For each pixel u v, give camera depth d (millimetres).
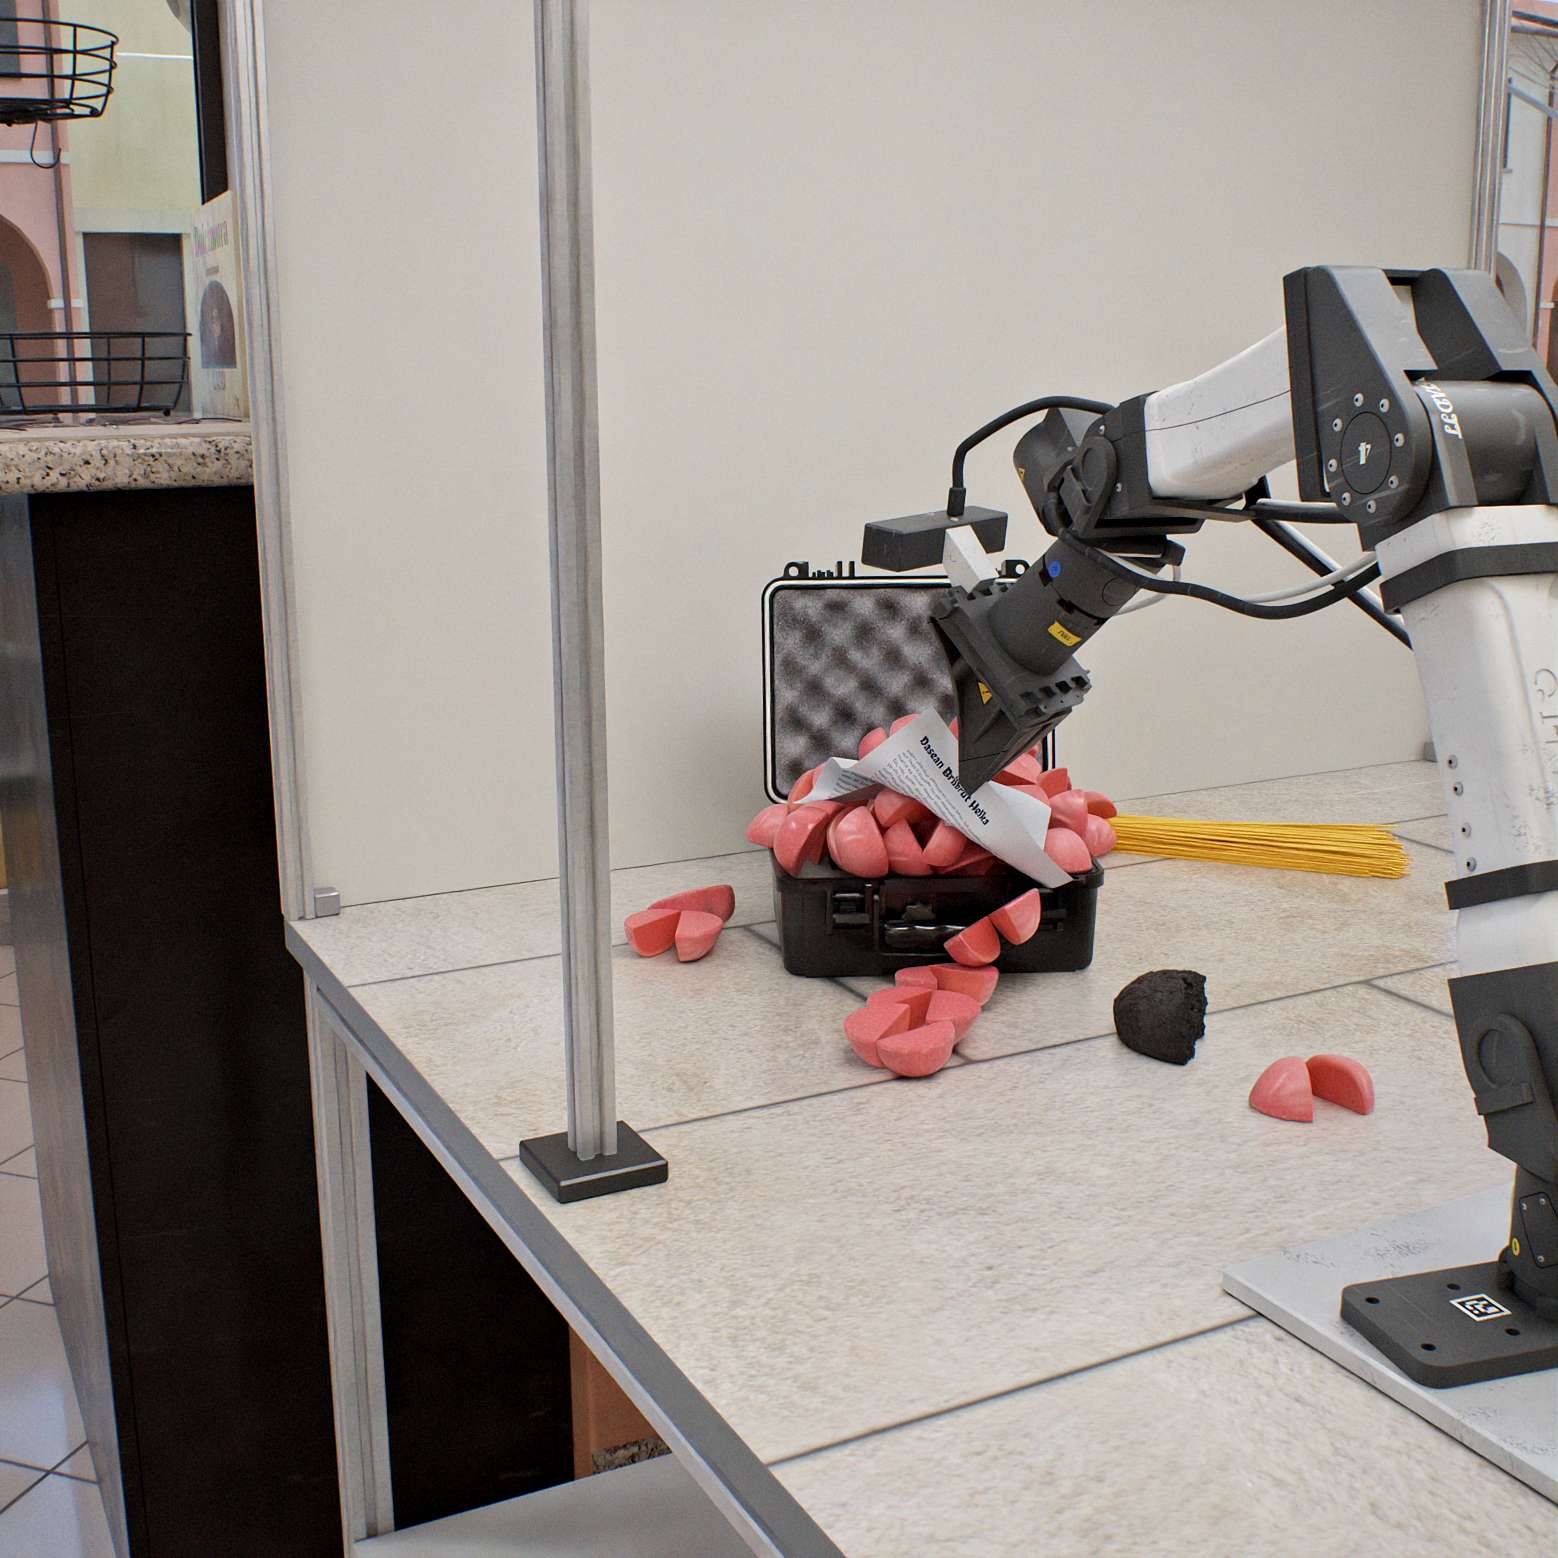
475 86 1349
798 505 1535
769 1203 916
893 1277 840
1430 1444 703
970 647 1153
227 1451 1678
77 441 1432
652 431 1464
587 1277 857
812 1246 871
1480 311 825
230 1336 1658
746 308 1480
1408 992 1213
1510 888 756
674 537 1490
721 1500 765
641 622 1491
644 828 1527
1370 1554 638
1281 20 1666
